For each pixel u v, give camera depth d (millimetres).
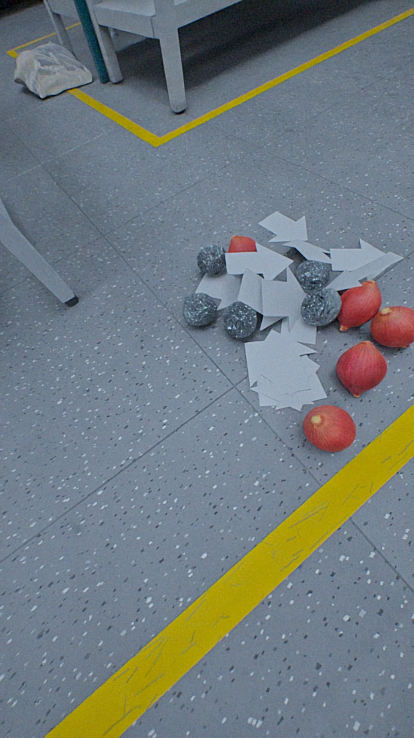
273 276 432
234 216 628
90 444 418
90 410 445
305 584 304
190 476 375
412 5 1097
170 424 414
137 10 818
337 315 421
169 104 982
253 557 322
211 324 492
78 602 326
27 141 1010
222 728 263
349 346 432
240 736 259
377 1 1180
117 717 276
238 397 419
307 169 673
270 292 427
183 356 468
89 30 1044
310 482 350
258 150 748
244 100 907
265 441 382
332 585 300
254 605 301
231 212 636
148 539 347
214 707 270
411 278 476
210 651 289
